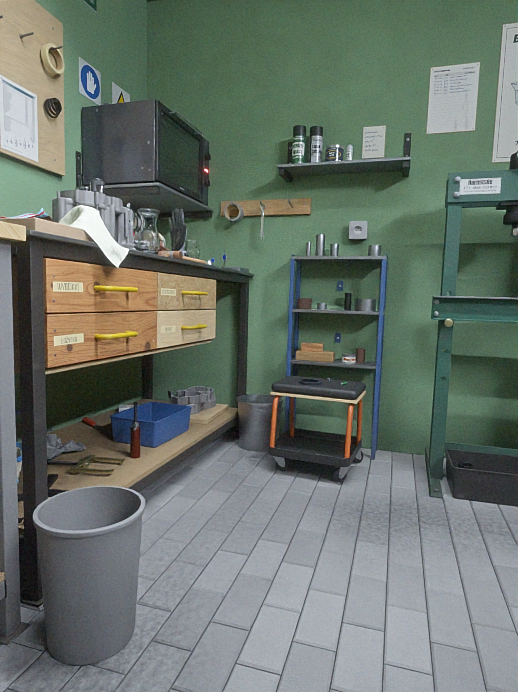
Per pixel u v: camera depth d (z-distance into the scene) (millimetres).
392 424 2377
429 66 2175
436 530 1568
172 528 1529
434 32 2156
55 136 1937
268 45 2391
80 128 2121
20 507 1298
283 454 1986
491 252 2168
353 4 2250
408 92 2212
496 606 1180
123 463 1663
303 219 2419
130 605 1005
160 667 953
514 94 2079
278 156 2428
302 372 2496
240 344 2516
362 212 2326
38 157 1856
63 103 1969
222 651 1002
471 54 2118
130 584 994
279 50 2377
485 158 2140
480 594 1227
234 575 1280
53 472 1560
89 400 2298
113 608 961
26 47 1768
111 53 2300
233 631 1063
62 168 1986
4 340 959
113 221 1478
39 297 1083
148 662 965
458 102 2149
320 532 1532
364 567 1336
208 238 2588
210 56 2489
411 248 2272
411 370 2325
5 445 978
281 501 1770
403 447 2371
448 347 1955
